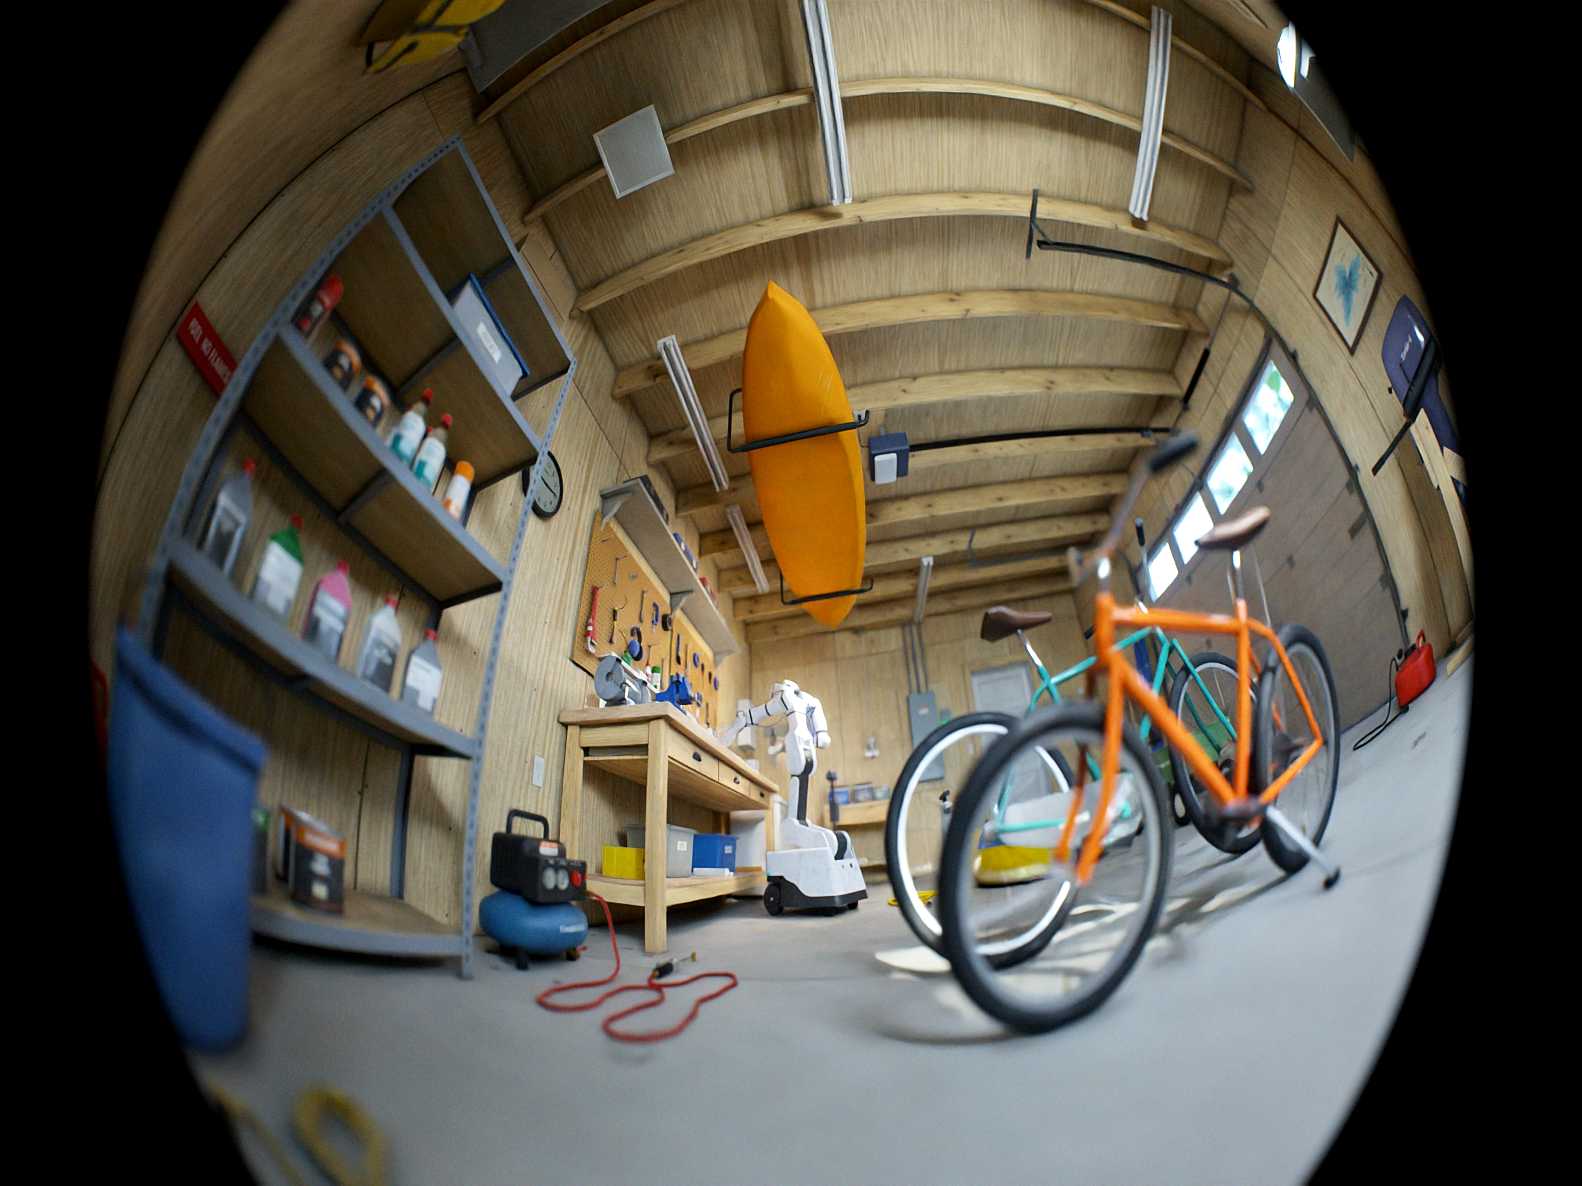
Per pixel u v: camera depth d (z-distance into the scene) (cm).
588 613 225.5
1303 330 86.6
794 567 335.7
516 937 94.5
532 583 182.4
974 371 287.6
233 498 30.3
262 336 28.3
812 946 160.9
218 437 31.4
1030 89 120.1
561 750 190.5
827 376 206.0
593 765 215.9
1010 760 60.9
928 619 567.4
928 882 363.9
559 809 181.3
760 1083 52.6
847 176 165.0
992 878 232.5
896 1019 74.0
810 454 243.1
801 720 324.2
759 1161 32.7
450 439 123.8
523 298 129.0
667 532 285.6
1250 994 21.3
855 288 241.6
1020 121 141.4
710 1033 73.3
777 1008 89.4
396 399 101.0
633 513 267.4
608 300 214.3
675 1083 50.9
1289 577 143.6
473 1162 19.3
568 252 202.7
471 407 115.7
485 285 118.0
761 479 261.1
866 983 103.0
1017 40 103.7
